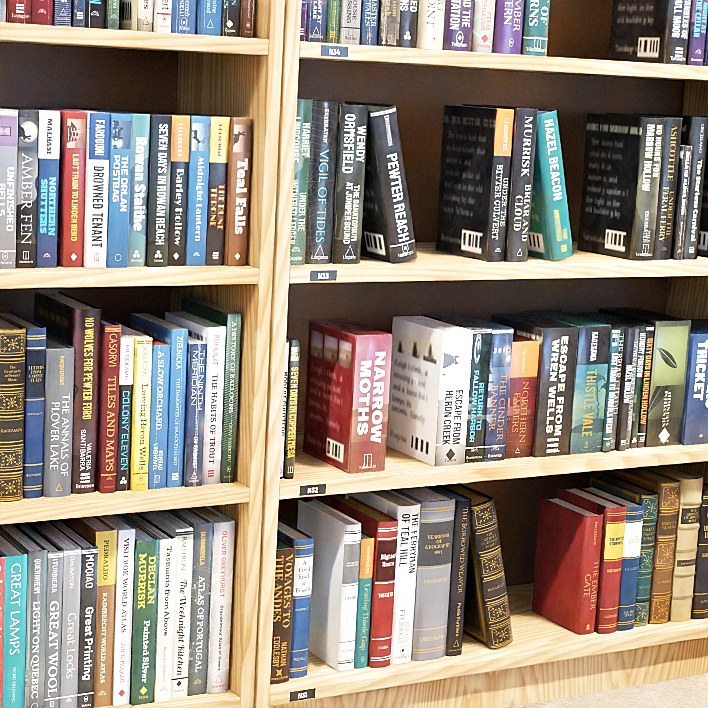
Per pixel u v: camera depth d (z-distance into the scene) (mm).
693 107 2754
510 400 2400
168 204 2076
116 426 2096
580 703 2507
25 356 2030
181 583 2180
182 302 2275
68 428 2068
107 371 2077
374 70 2478
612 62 2340
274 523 2199
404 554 2350
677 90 2766
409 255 2263
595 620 2559
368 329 2300
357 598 2335
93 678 2139
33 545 2102
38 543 2101
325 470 2288
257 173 2117
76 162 2014
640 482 2619
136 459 2116
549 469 2411
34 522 2211
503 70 2591
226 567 2205
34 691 2101
